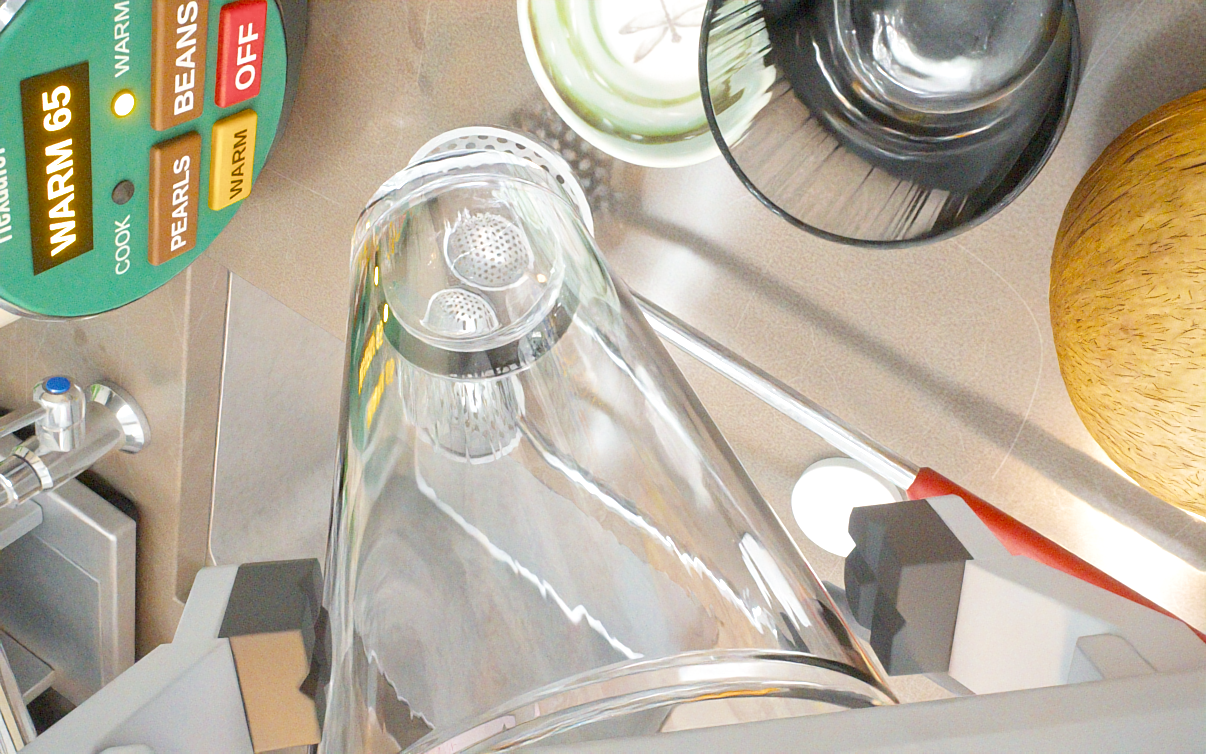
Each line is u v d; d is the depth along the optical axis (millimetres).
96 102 301
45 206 304
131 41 301
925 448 375
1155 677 97
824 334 372
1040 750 87
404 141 421
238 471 689
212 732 117
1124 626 114
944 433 369
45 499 650
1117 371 232
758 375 356
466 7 378
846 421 353
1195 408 219
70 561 671
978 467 369
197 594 125
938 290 344
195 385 589
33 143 288
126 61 303
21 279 312
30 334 630
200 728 115
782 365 387
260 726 124
